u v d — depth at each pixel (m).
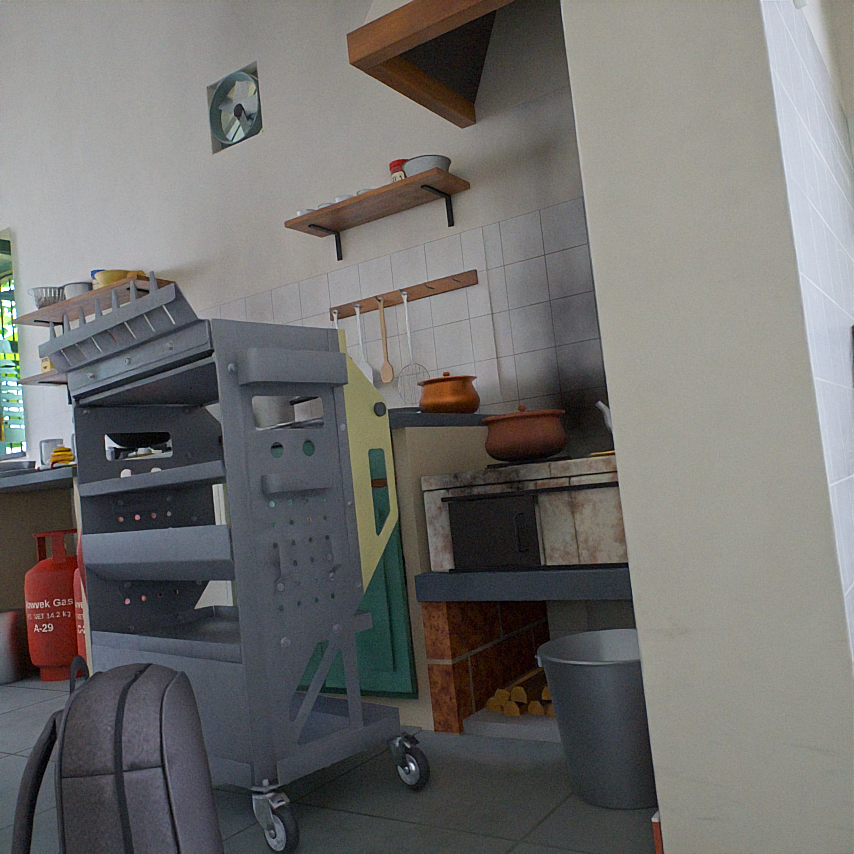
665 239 1.243
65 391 4.076
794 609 1.144
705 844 1.213
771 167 1.160
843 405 1.358
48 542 3.919
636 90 1.268
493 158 2.741
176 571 1.762
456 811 1.646
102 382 1.921
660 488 1.248
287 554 1.642
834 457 1.198
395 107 2.964
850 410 1.429
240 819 1.724
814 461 1.130
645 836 1.449
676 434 1.235
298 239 3.225
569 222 2.591
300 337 1.771
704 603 1.213
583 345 2.559
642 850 1.399
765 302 1.165
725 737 1.196
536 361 2.656
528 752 1.946
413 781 1.774
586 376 2.554
